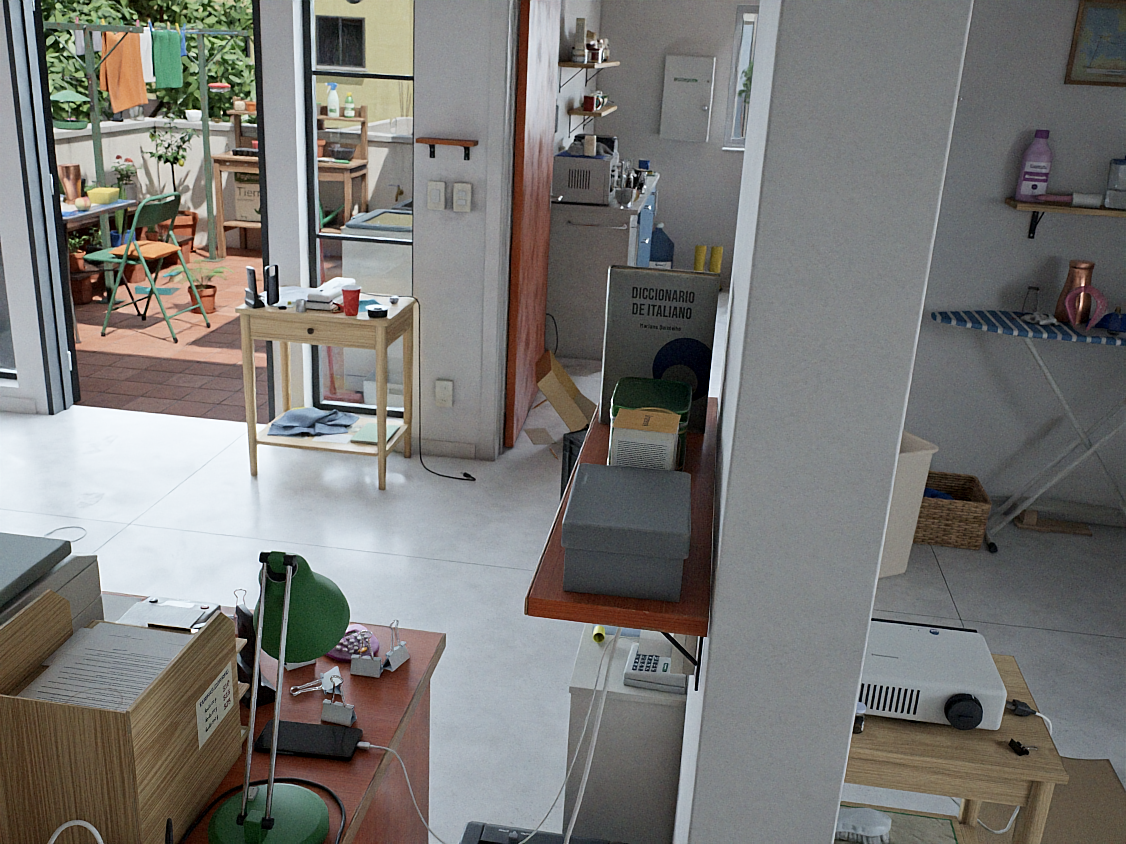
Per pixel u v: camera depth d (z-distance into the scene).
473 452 4.805
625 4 8.002
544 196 5.319
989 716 1.956
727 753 1.101
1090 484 4.459
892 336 0.939
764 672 1.064
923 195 0.898
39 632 1.520
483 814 2.621
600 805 2.144
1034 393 4.371
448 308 4.617
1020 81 4.006
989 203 4.161
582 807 2.152
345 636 1.941
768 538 1.018
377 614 3.494
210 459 4.656
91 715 1.289
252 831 1.409
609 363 1.586
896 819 2.348
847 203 0.909
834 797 1.099
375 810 1.670
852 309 0.937
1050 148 4.066
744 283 1.067
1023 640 3.550
